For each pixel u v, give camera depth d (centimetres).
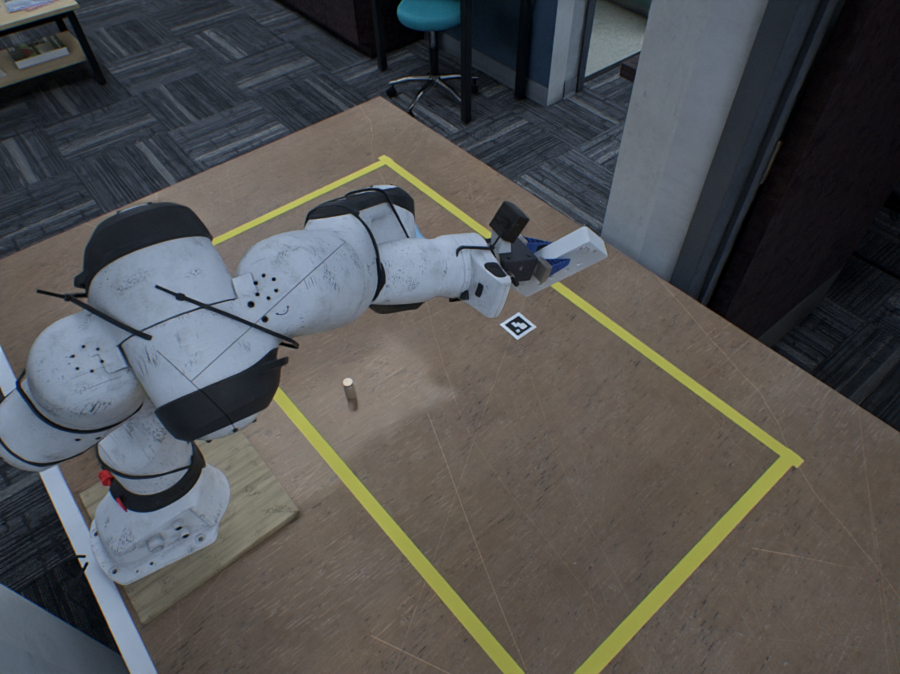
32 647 94.8
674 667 89.3
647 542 101.1
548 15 304.7
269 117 336.1
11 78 337.6
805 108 116.8
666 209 136.9
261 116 337.0
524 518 104.2
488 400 119.7
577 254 94.9
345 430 116.1
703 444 112.5
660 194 136.1
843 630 92.0
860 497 105.3
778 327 211.9
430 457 112.0
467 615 94.5
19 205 290.9
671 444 112.7
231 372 53.4
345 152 174.9
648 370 123.5
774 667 89.0
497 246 88.3
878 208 200.9
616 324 131.5
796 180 129.0
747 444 112.3
